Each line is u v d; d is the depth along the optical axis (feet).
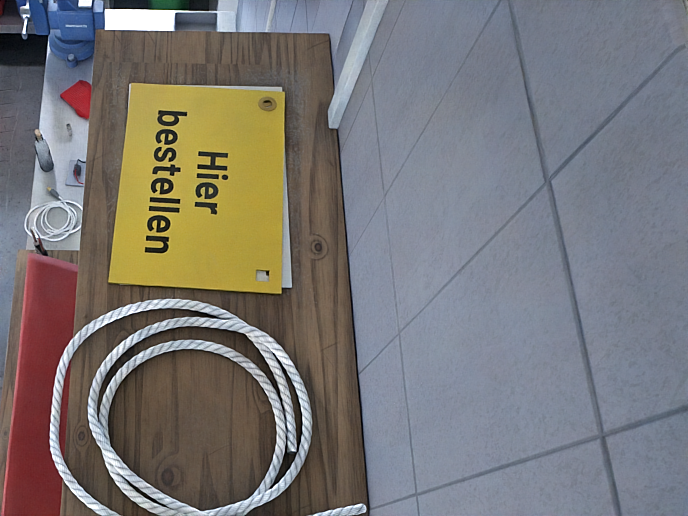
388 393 1.325
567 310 0.740
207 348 1.520
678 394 0.578
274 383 1.519
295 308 1.584
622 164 0.656
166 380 1.520
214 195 1.676
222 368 1.531
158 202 1.668
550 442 0.768
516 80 0.860
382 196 1.388
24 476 2.593
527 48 0.835
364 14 1.461
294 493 1.434
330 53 1.853
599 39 0.695
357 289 1.555
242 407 1.499
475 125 0.972
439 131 1.102
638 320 0.629
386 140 1.370
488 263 0.924
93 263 1.622
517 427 0.840
